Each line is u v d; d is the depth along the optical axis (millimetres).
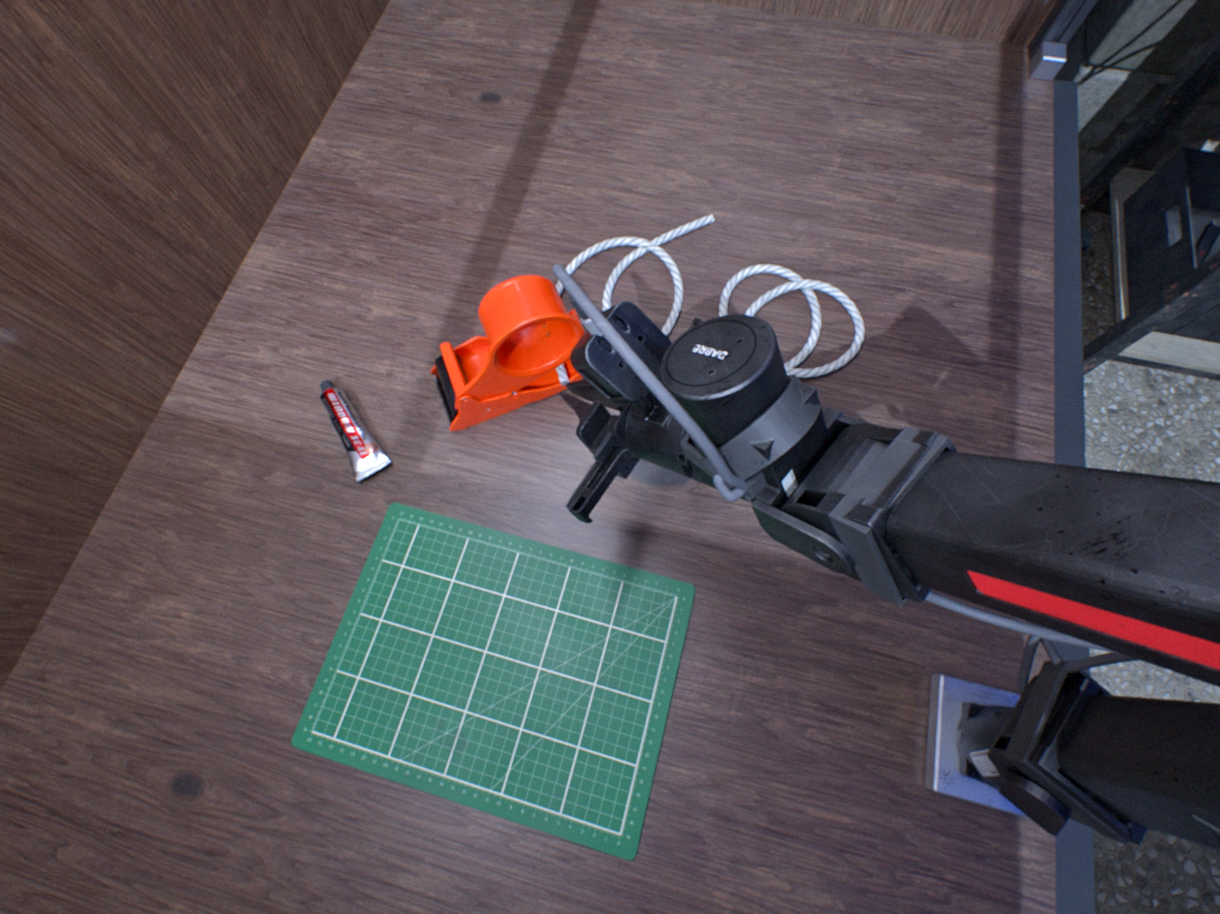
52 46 443
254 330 632
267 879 456
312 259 663
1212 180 1301
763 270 631
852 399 582
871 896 440
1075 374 587
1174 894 1144
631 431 393
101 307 522
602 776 471
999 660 495
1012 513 221
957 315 611
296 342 625
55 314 487
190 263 600
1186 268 1170
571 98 737
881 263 637
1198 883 1149
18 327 463
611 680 496
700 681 496
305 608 528
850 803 462
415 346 619
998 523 222
